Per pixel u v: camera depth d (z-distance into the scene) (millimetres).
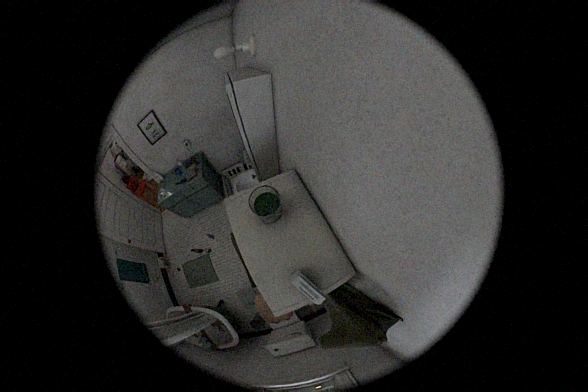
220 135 1394
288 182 422
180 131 952
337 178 233
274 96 323
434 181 69
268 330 997
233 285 1338
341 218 282
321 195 337
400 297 135
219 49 176
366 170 156
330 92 141
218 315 711
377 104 93
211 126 1203
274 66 222
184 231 1591
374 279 221
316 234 350
